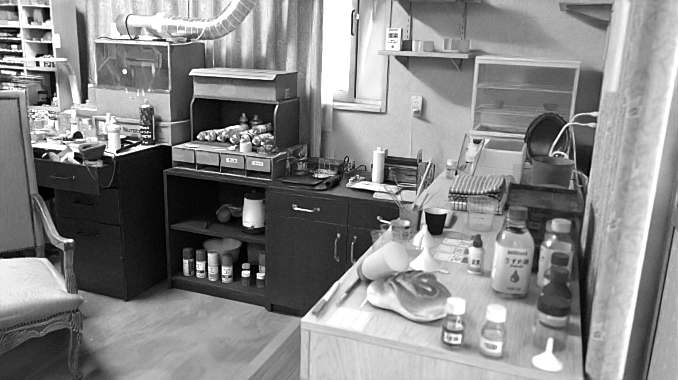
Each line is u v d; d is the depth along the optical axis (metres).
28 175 2.323
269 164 2.608
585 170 2.655
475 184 1.673
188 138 2.940
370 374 0.959
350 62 3.024
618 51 0.732
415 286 1.011
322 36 2.879
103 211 2.660
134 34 2.986
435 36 2.760
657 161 0.739
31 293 1.979
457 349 0.908
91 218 2.695
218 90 2.785
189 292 2.875
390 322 0.986
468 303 1.067
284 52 2.994
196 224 2.851
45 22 3.139
